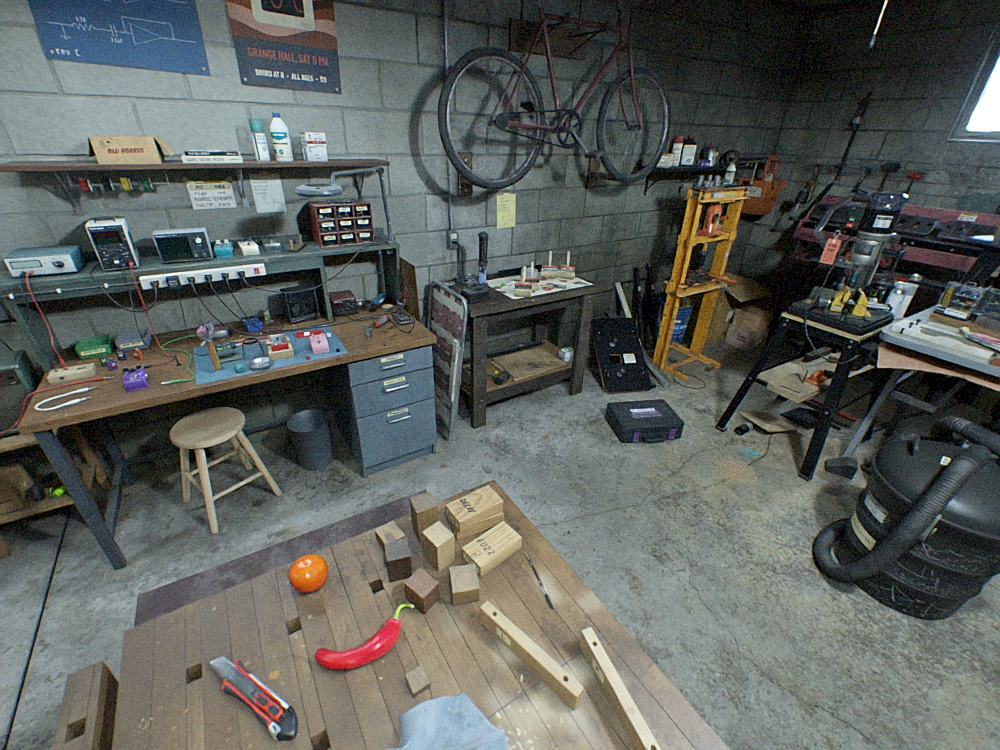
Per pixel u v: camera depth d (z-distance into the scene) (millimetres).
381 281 2595
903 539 1564
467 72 2359
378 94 2182
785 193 4056
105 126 1734
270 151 2048
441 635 776
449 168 2506
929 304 3402
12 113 1597
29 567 1854
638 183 3338
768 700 1493
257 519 2109
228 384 1746
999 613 1792
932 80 3108
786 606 1793
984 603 1829
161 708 669
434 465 2478
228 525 2073
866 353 2194
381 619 798
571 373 3106
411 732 616
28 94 1601
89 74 1654
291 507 2181
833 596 1838
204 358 1895
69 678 701
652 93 3056
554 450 2623
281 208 2165
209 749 627
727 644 1653
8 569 1843
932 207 3261
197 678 737
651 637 1668
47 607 1706
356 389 2092
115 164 1640
